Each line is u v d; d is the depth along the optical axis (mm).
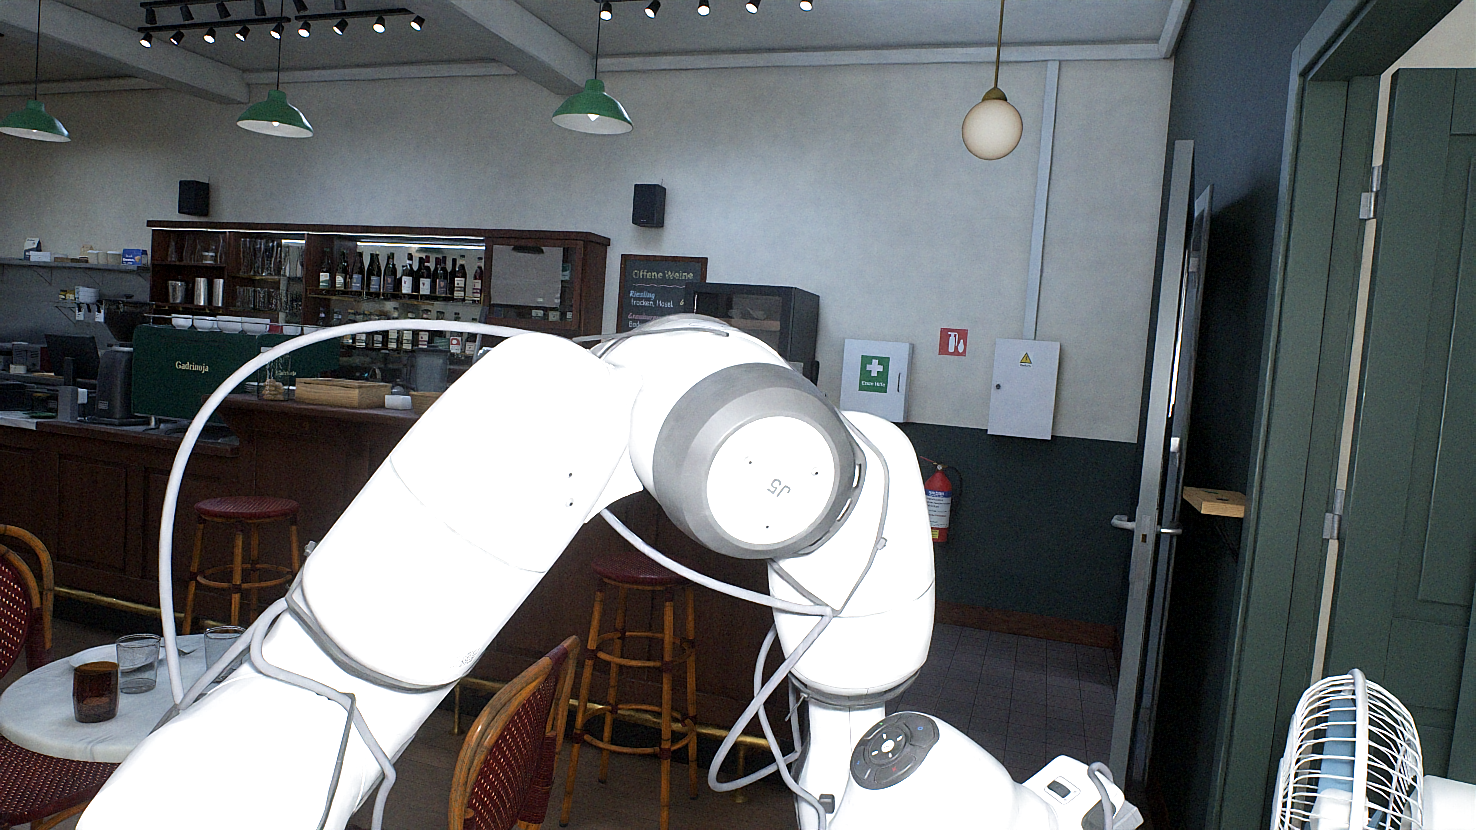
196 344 4009
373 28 5183
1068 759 747
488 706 1345
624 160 5801
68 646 3875
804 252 5466
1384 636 1754
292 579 3325
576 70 5584
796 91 5438
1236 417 2439
